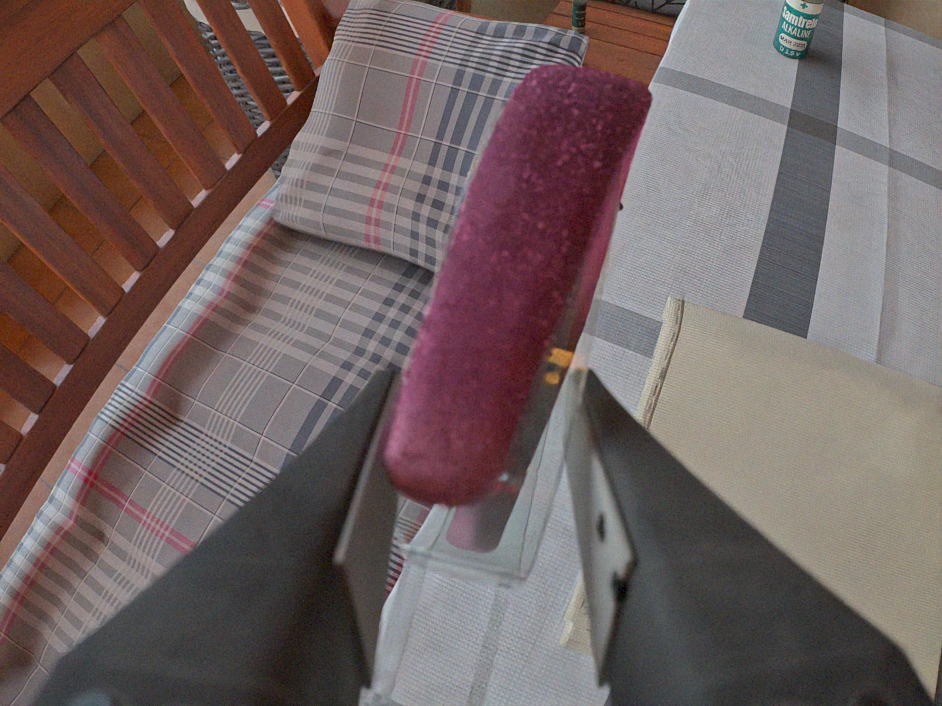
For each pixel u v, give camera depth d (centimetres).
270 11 73.4
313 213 71.8
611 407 8.7
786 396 29.6
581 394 9.4
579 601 26.5
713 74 44.8
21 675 52.7
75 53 52.6
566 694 24.7
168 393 69.0
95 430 66.6
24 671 53.2
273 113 79.7
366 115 69.2
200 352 71.6
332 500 6.6
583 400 9.2
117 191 156.3
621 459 7.4
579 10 98.3
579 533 8.6
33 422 58.7
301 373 67.4
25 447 57.9
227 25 68.4
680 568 5.4
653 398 31.1
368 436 8.1
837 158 39.8
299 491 6.7
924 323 32.6
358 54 67.9
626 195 38.5
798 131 41.3
